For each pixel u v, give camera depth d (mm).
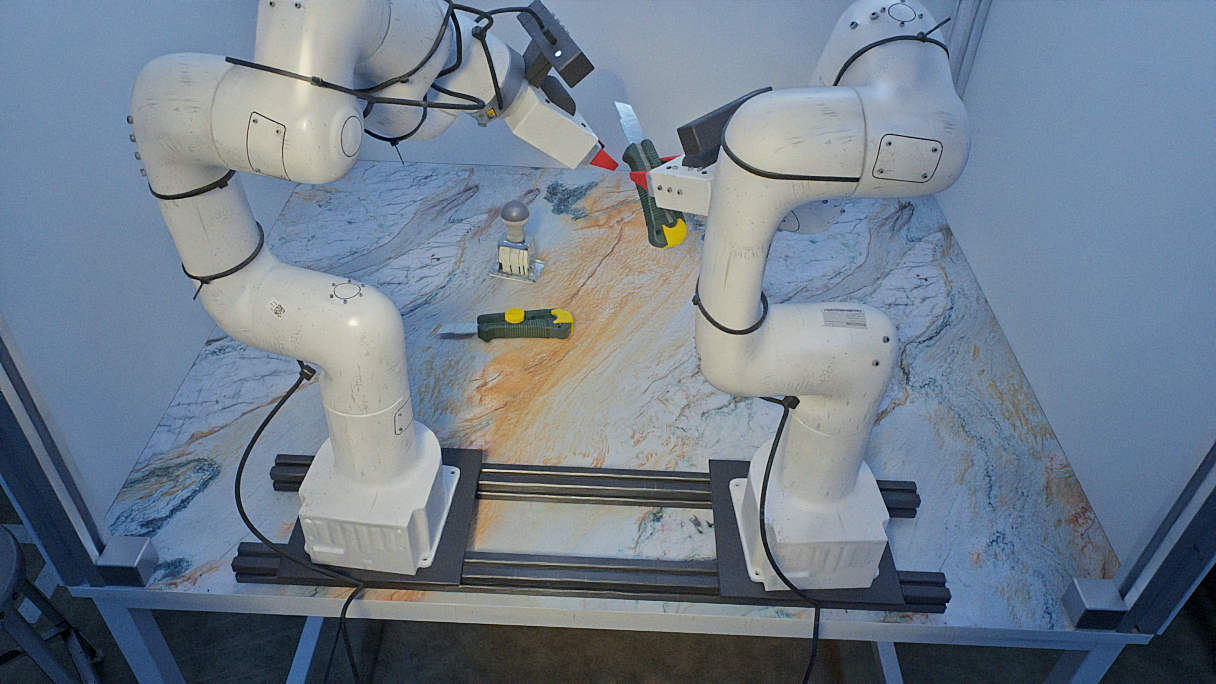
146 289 1030
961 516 996
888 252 1403
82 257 901
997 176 1293
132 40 977
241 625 1852
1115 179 991
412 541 851
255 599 898
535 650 1827
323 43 601
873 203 1518
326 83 606
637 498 987
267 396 1114
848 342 741
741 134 620
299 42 598
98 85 916
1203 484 767
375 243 1383
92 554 870
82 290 903
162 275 1065
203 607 928
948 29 1399
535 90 889
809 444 812
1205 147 843
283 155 615
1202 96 850
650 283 1321
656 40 1432
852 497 864
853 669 1813
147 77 634
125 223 979
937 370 1187
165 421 1076
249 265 766
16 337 805
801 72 1458
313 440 1058
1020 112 1229
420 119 802
